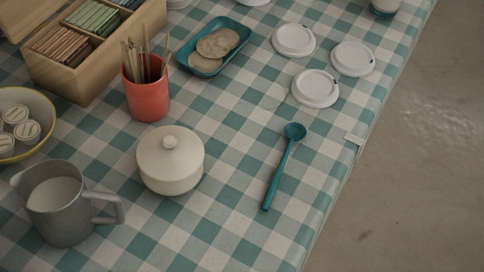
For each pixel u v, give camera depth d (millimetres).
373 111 862
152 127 804
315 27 982
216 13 984
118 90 845
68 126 792
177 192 694
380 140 1771
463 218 1606
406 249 1525
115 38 811
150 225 701
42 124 779
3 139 735
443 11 2239
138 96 756
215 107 839
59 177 661
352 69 900
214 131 809
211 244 691
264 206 720
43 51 784
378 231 1554
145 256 673
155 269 664
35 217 600
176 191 691
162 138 692
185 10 982
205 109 835
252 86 875
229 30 946
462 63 2044
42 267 654
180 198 730
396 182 1669
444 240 1553
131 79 765
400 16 1022
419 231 1565
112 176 744
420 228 1572
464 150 1773
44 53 777
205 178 754
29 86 835
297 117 840
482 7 2277
